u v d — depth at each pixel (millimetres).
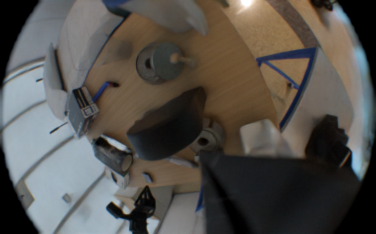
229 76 220
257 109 229
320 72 168
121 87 291
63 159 691
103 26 341
